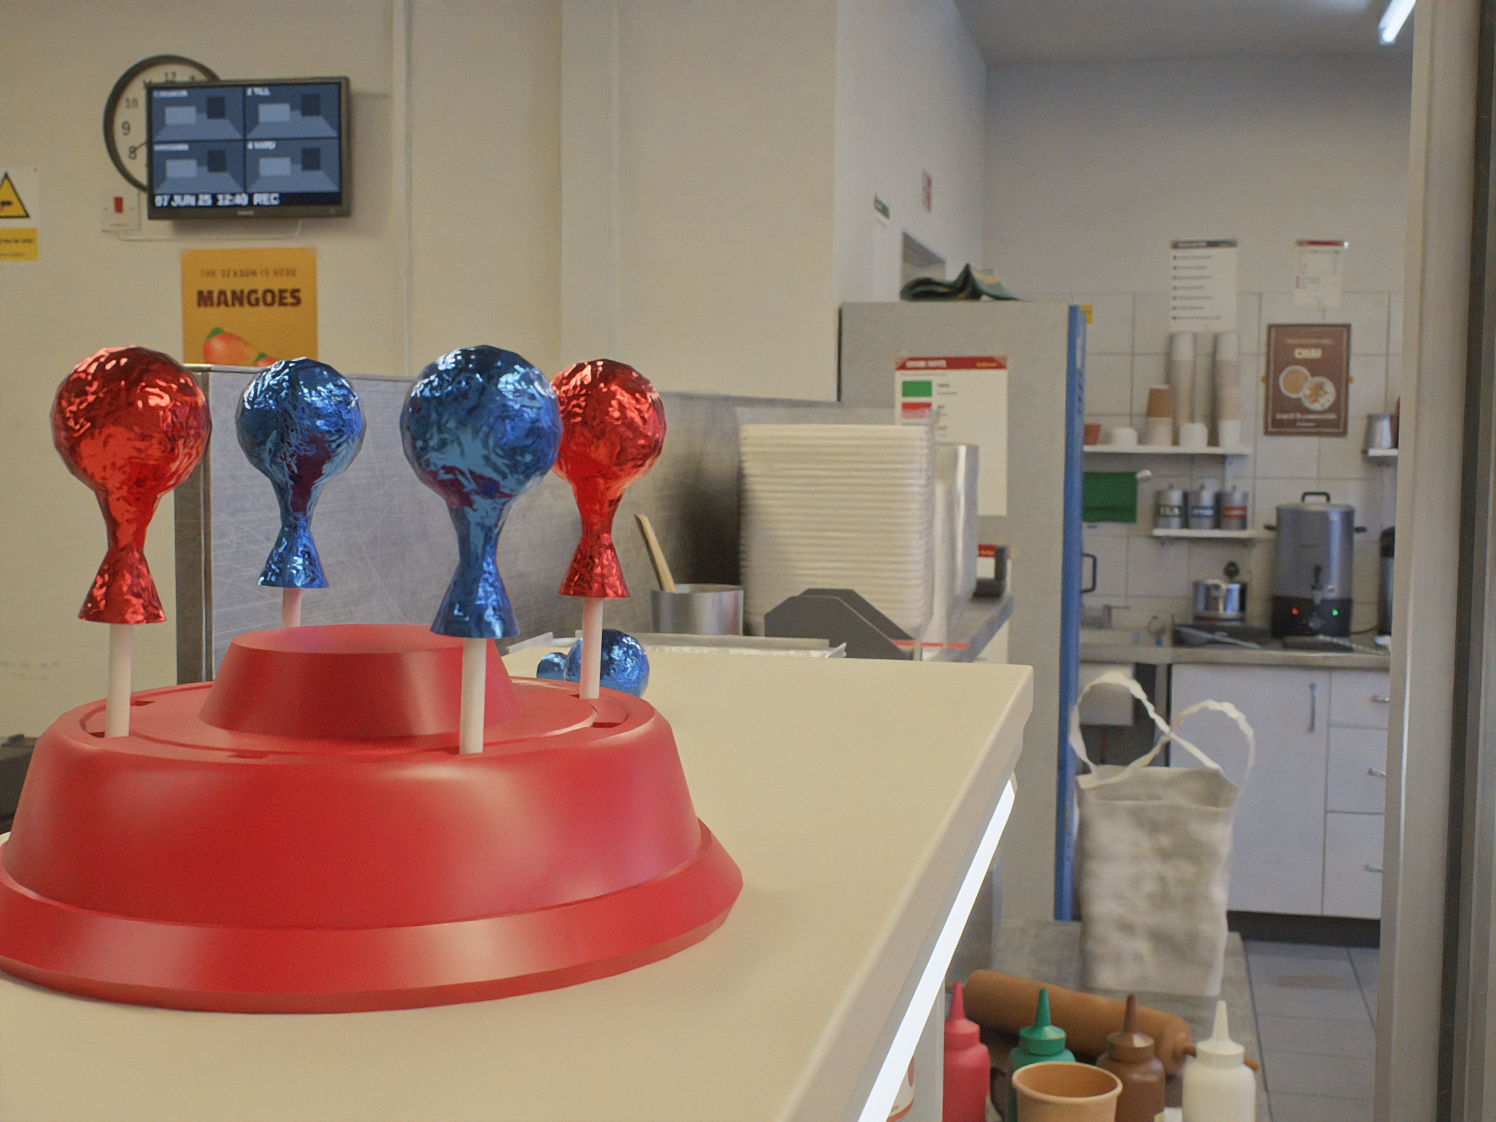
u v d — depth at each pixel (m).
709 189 3.581
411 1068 0.267
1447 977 0.639
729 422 1.845
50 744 0.328
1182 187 6.156
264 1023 0.286
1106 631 6.170
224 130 3.709
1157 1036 1.958
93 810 0.309
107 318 3.872
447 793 0.304
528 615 1.275
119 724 0.330
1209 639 5.808
